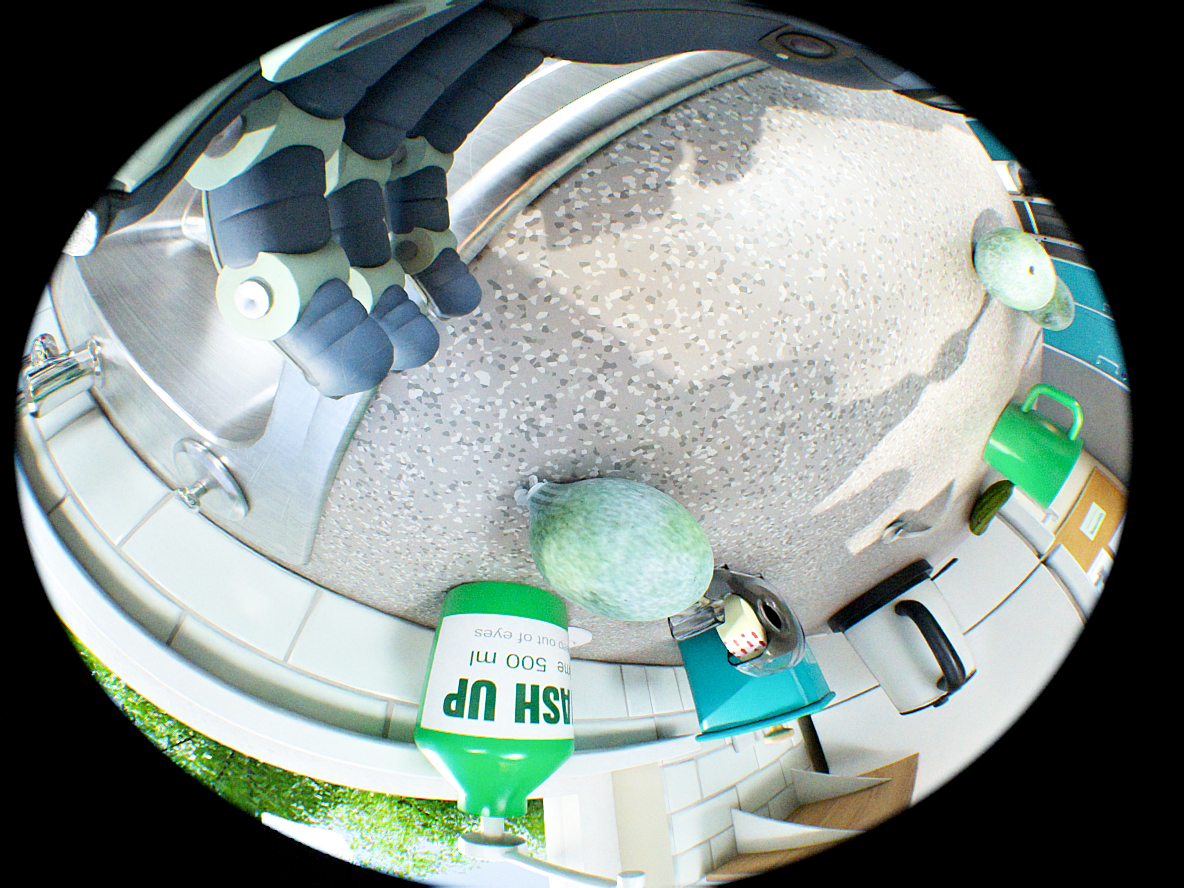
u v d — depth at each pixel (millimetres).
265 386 137
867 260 66
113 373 56
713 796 106
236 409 113
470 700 83
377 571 149
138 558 59
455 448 103
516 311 79
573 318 81
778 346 86
